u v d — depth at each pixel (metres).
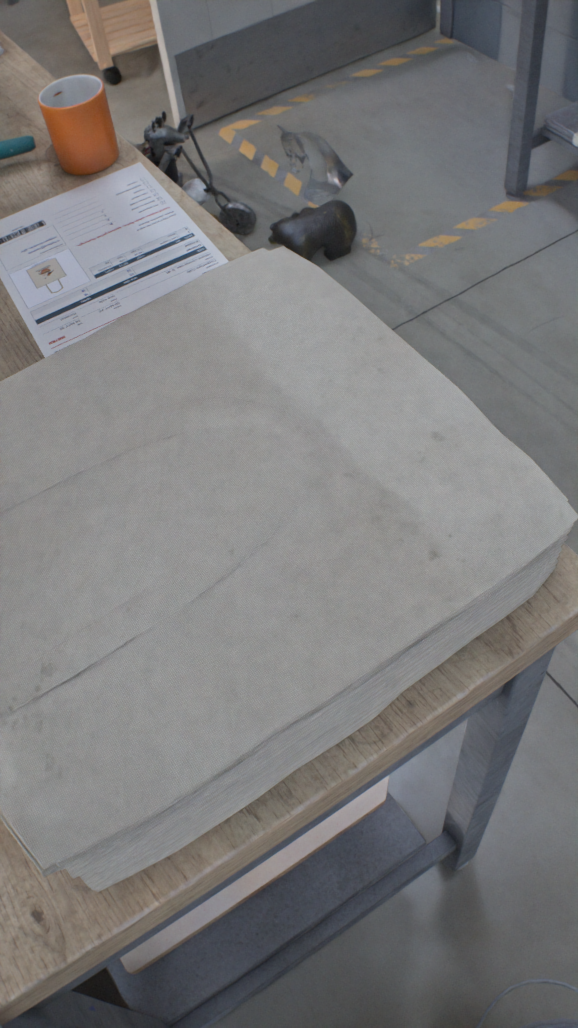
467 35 2.878
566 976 1.268
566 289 2.139
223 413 0.661
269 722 0.519
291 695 0.528
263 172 2.541
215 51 2.555
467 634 0.616
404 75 2.814
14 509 0.629
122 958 1.085
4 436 0.671
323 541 0.589
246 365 0.692
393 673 0.578
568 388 1.950
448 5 2.852
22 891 0.559
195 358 0.702
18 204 1.015
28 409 0.685
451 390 0.658
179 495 0.623
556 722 1.508
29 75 1.211
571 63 2.560
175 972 1.146
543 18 1.948
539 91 2.696
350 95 2.762
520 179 2.310
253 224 2.333
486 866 1.378
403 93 2.745
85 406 0.682
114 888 0.556
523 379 1.977
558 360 2.002
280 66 2.725
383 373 0.673
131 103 2.861
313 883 1.202
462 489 0.605
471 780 1.011
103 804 0.497
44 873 0.487
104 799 0.499
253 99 2.754
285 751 0.560
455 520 0.591
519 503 0.594
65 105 1.024
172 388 0.685
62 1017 0.704
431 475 0.614
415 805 1.448
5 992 0.522
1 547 0.611
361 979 1.296
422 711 0.610
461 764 1.013
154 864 0.564
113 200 0.998
